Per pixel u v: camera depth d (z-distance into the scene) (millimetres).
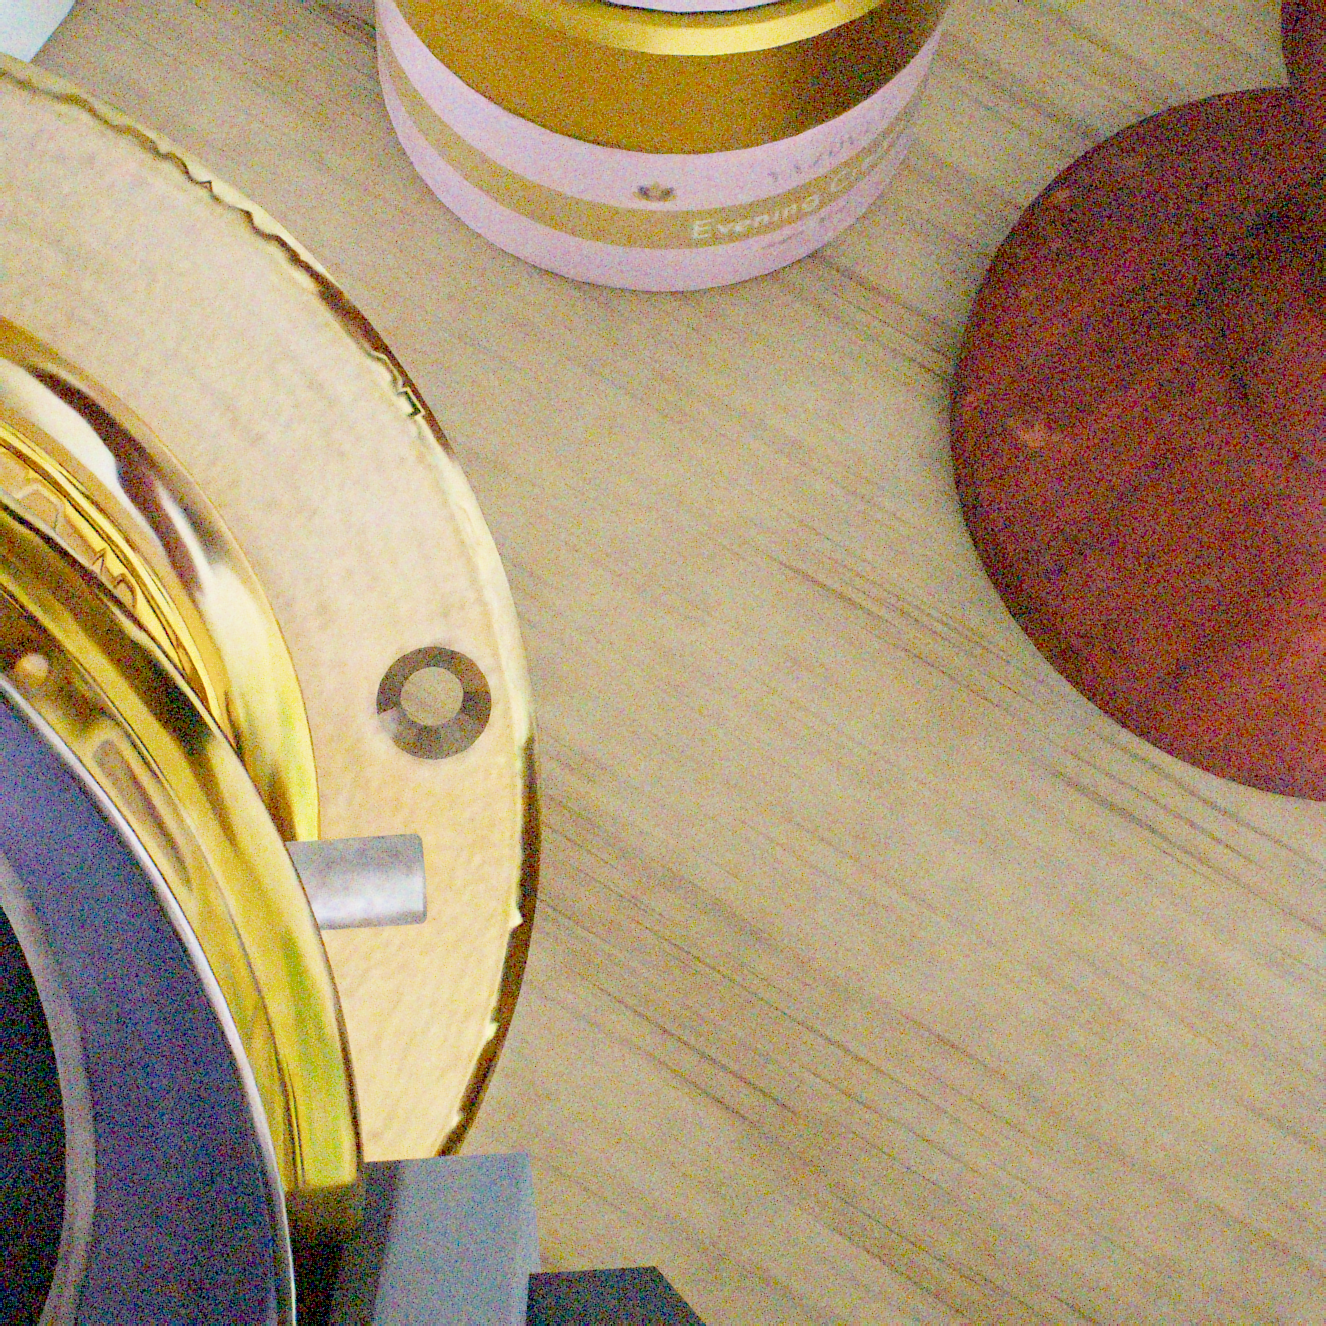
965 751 277
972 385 283
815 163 276
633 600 280
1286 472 268
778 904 270
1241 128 292
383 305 291
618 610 280
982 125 303
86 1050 115
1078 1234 260
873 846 272
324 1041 109
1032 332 282
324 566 174
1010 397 280
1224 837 275
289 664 172
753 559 283
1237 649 270
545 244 287
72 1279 117
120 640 106
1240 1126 264
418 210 295
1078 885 272
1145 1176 262
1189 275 277
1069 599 273
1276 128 291
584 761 274
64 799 110
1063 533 274
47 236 168
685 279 289
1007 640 281
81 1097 115
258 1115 96
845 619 281
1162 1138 264
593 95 259
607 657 278
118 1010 113
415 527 174
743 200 277
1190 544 271
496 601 176
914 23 264
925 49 277
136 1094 114
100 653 105
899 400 290
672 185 273
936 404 290
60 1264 117
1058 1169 262
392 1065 179
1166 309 276
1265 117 293
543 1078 262
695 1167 260
